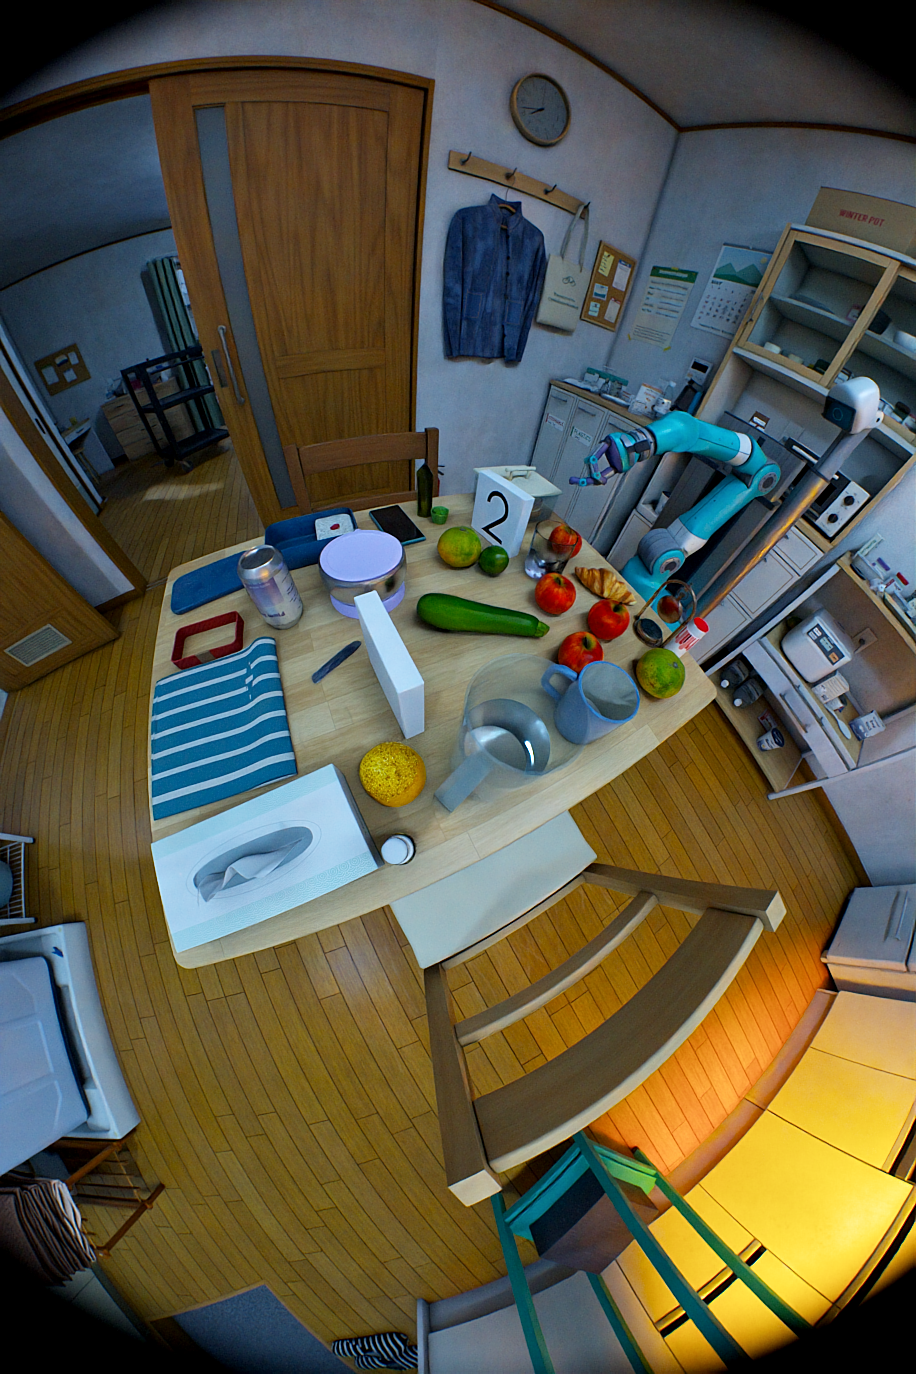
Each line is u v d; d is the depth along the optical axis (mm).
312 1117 396
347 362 965
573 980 294
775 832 980
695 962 209
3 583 569
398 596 462
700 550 700
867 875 788
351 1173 301
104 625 1022
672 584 825
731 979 170
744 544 608
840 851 921
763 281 400
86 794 747
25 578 632
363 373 1036
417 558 537
